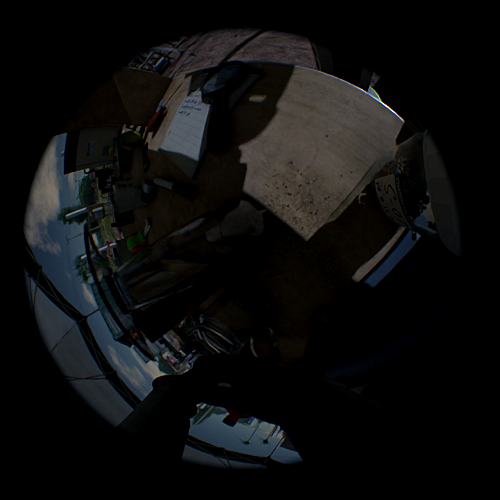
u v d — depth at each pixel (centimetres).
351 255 11.7
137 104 11.8
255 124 11.6
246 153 13.7
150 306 12.1
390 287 8.1
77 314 82.5
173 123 16.2
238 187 15.9
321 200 11.7
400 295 6.1
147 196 24.4
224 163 15.5
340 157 8.9
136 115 14.3
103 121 8.2
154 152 22.2
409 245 6.6
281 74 6.3
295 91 7.3
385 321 6.3
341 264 12.6
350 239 11.3
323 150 9.6
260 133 11.8
